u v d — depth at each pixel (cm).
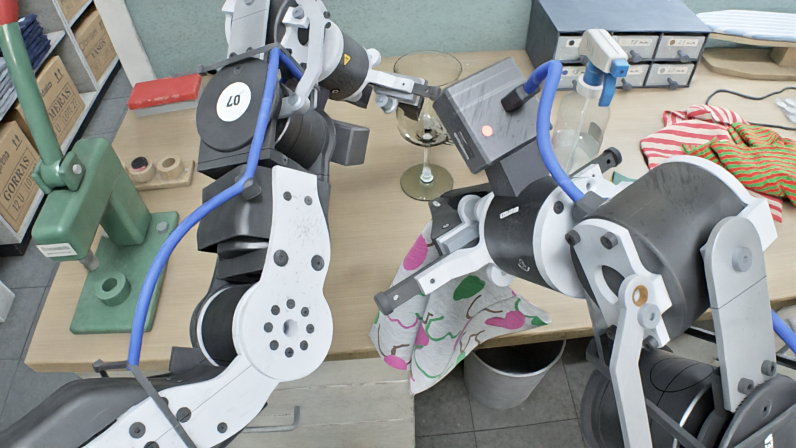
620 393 14.5
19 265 174.1
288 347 26.8
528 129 22.9
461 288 40.4
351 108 82.5
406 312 46.1
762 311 15.1
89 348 54.9
